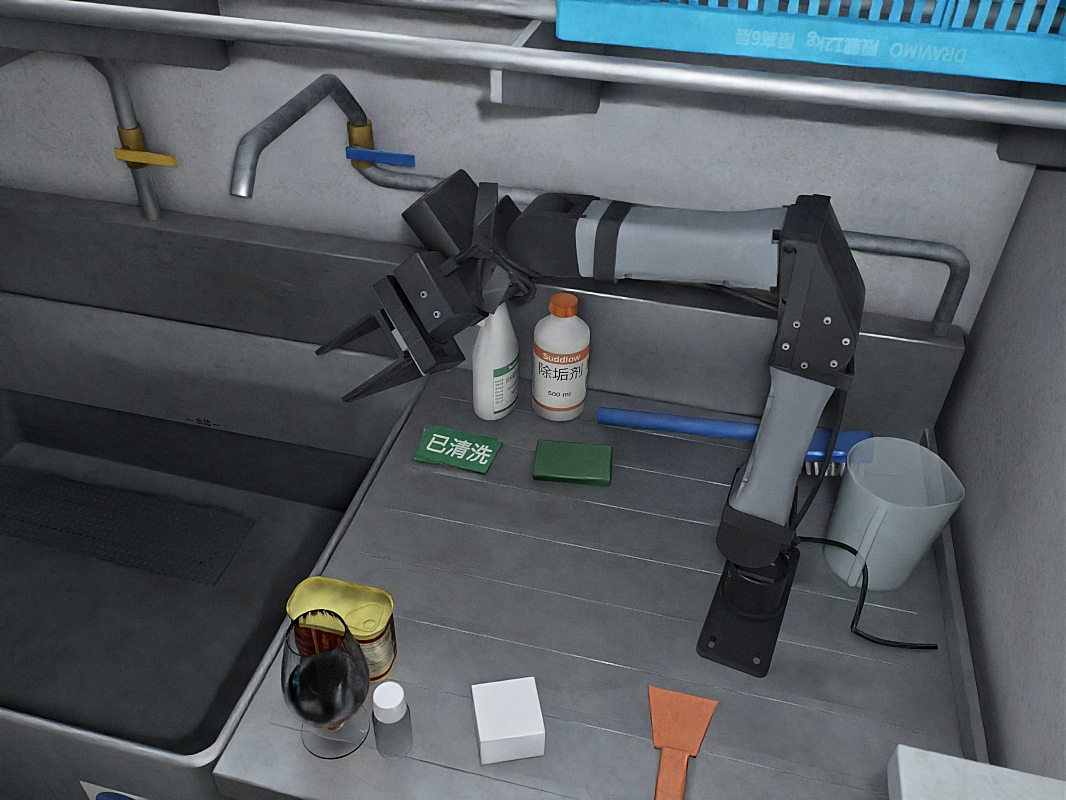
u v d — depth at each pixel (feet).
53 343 4.861
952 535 3.556
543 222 2.555
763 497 2.822
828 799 2.680
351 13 3.592
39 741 2.860
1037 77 1.918
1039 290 3.076
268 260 4.212
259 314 4.432
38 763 2.973
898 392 3.828
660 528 3.526
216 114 4.023
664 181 3.707
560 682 2.972
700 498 3.662
